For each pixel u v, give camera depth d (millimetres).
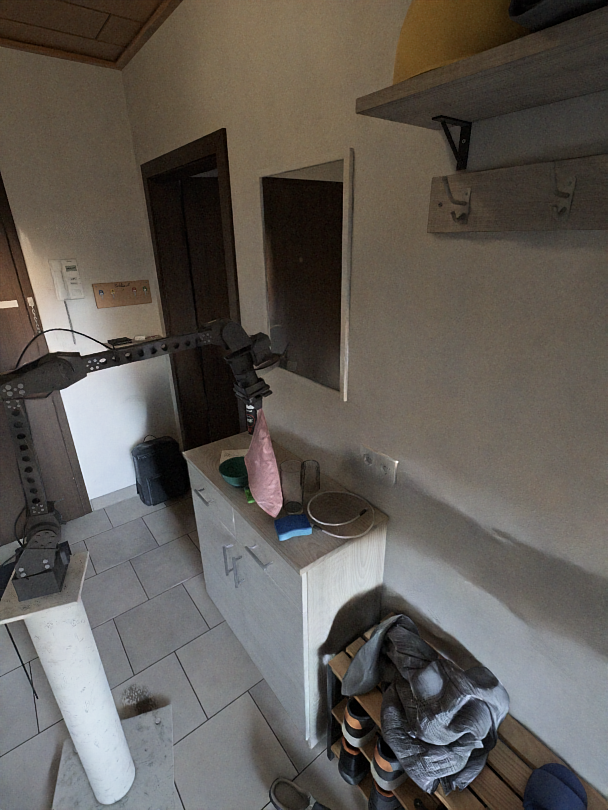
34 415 2287
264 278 1479
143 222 2360
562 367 768
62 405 2376
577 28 449
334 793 1311
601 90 619
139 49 1853
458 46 569
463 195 815
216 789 1326
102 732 1174
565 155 682
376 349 1142
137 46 1823
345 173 1052
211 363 2660
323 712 1399
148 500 2689
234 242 1608
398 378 1103
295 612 1188
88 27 1698
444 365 976
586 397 748
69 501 2551
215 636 1833
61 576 999
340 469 1425
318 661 1276
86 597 2045
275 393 1654
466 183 807
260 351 1063
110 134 2138
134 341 2450
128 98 2100
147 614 1946
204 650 1772
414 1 617
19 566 917
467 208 815
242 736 1465
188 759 1403
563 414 788
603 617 824
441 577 1162
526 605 961
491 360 878
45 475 2419
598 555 801
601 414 736
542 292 763
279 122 1227
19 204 1999
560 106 671
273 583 1266
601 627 832
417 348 1027
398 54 655
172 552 2326
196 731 1482
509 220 761
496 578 1010
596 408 740
